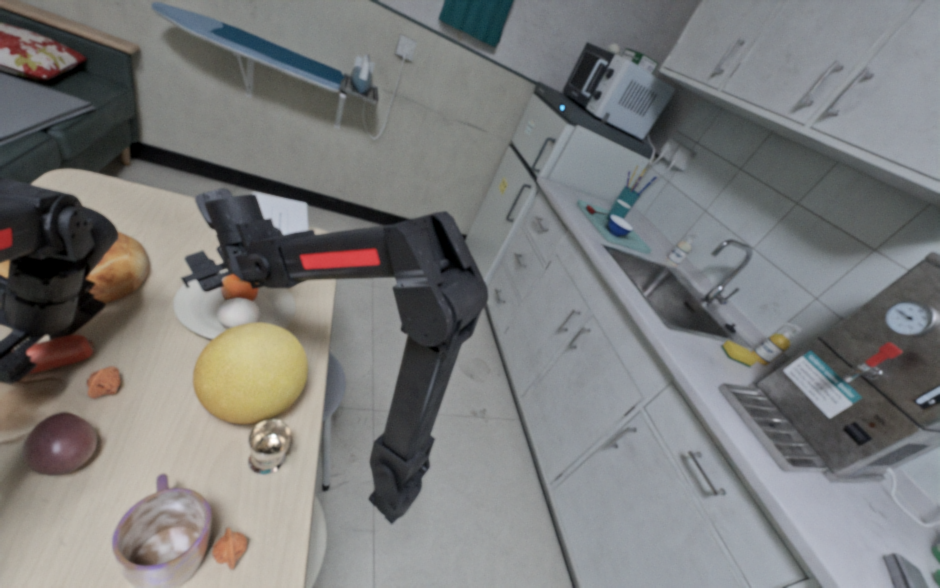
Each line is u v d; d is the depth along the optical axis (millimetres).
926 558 866
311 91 2048
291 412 631
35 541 410
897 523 924
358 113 2163
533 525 1477
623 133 1953
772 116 1211
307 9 1825
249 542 485
